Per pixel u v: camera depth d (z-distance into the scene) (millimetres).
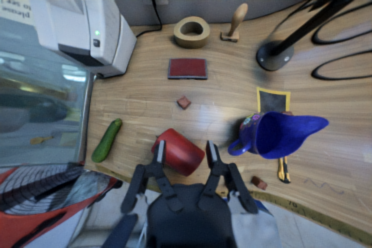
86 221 1284
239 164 268
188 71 280
